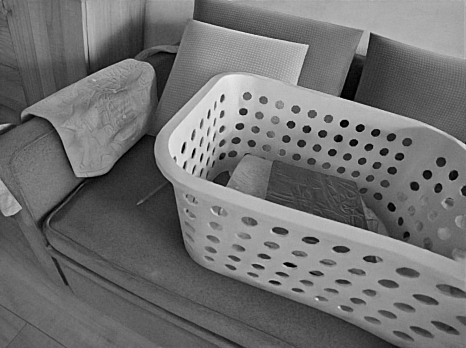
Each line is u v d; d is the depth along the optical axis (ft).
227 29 2.531
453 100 2.112
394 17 2.777
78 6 2.654
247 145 2.126
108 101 1.964
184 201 1.091
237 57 2.276
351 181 1.744
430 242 1.448
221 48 2.323
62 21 2.827
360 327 1.189
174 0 3.658
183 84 2.334
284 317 1.228
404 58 2.273
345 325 1.212
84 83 2.001
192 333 1.478
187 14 3.690
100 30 3.051
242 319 1.226
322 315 1.242
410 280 0.844
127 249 1.464
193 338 1.485
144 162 2.162
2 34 3.331
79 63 3.018
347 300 1.084
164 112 2.377
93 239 1.493
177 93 2.343
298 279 1.120
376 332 1.154
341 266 0.944
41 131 1.506
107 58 3.353
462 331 0.890
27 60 3.370
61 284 2.061
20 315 2.060
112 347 1.954
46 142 1.517
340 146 1.872
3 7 3.084
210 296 1.306
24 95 3.774
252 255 1.124
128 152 2.276
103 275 1.460
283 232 1.317
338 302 1.124
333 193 1.628
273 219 0.827
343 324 1.214
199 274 1.397
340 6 2.953
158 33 3.985
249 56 2.265
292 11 3.188
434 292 0.832
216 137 1.951
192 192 0.898
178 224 1.666
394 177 1.779
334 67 2.500
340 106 1.777
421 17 2.672
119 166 2.098
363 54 3.097
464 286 0.688
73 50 2.962
